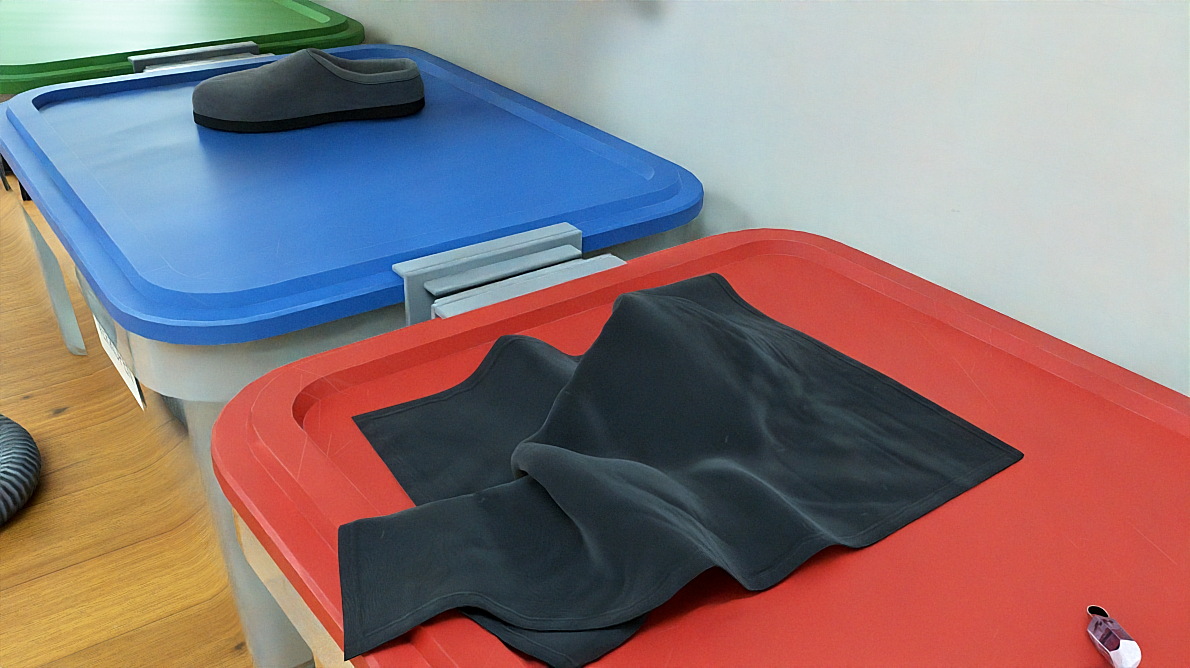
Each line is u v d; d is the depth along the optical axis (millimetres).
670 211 694
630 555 353
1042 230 578
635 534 353
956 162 611
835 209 695
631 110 838
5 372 1058
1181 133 504
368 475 429
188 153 755
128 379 744
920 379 514
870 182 665
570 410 426
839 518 414
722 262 620
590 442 422
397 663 341
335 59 845
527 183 727
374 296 580
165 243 618
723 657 349
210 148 766
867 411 484
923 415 483
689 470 425
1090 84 534
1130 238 539
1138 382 503
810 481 435
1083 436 475
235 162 742
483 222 643
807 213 716
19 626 755
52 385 1041
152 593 792
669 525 356
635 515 355
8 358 1082
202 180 709
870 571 389
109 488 901
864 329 558
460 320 532
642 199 696
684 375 449
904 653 353
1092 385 510
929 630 363
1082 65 535
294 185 707
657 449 432
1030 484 441
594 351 447
